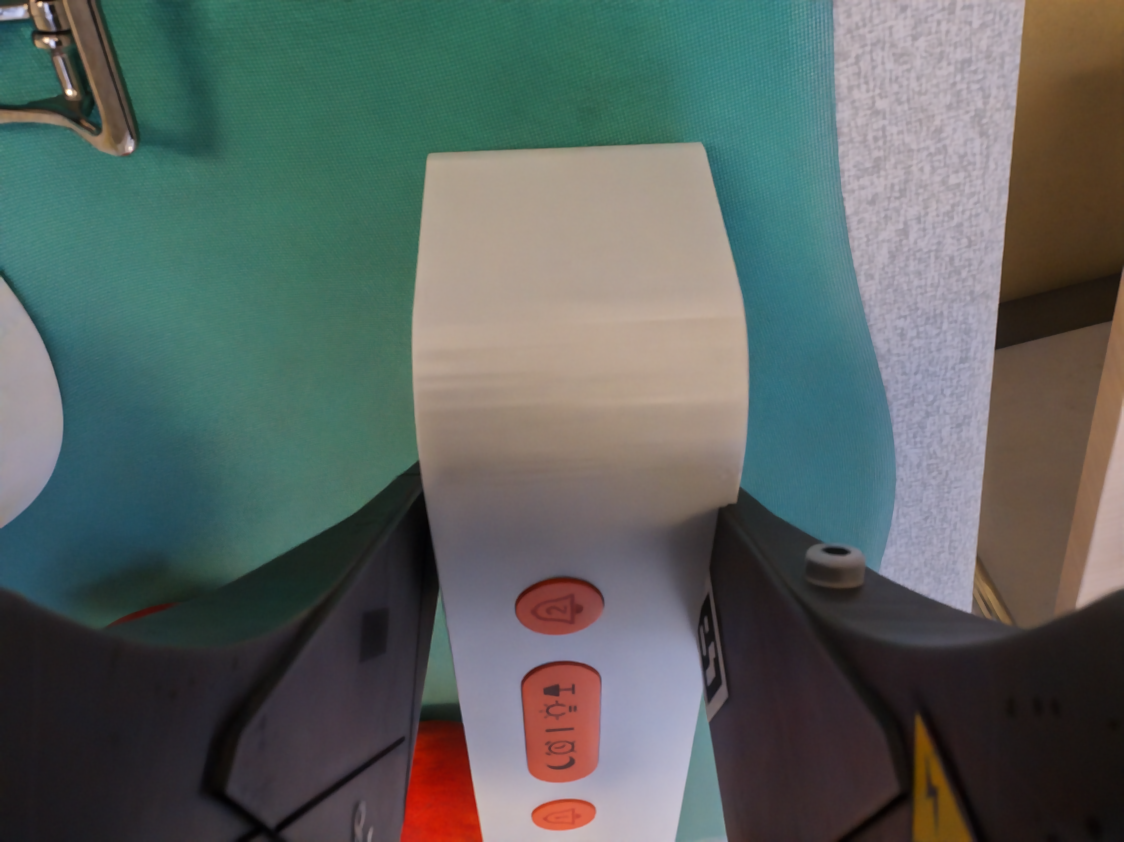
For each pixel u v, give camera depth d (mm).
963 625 75
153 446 208
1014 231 1215
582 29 151
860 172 175
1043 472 1072
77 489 215
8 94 151
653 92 160
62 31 141
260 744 68
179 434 206
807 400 214
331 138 161
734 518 114
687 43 154
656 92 160
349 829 96
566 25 151
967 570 272
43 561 232
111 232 170
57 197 165
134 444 207
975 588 878
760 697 101
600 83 158
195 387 197
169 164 162
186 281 179
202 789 60
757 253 185
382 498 121
